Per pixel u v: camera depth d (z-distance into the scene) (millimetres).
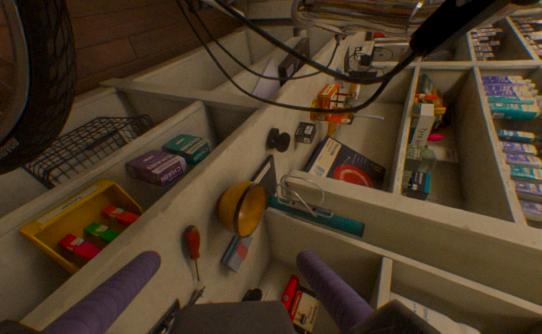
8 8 354
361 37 1615
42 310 299
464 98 1455
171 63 1192
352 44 1418
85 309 97
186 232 437
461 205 1051
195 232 446
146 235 377
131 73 1134
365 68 1744
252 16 1642
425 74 1577
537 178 808
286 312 70
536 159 859
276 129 679
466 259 759
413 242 812
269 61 1149
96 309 99
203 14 1439
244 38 1662
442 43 152
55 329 86
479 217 691
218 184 513
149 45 1185
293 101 796
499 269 730
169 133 720
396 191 791
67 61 384
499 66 1437
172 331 60
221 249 582
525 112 1119
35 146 452
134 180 654
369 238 898
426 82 1516
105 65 1038
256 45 1692
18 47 376
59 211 505
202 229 498
